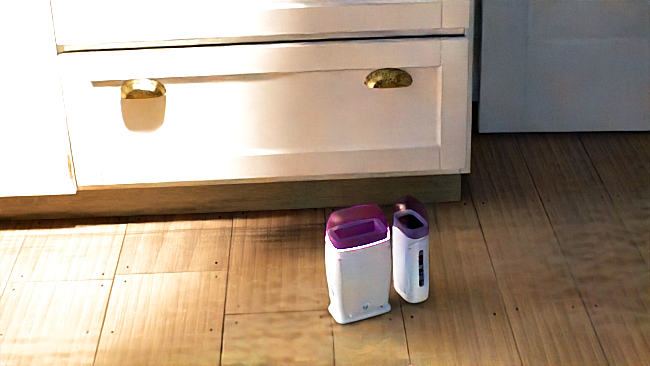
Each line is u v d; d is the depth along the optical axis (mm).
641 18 2552
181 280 2097
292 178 2251
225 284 2087
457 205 2367
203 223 2295
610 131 2698
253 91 2145
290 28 2086
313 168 2223
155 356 1878
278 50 2103
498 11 2531
